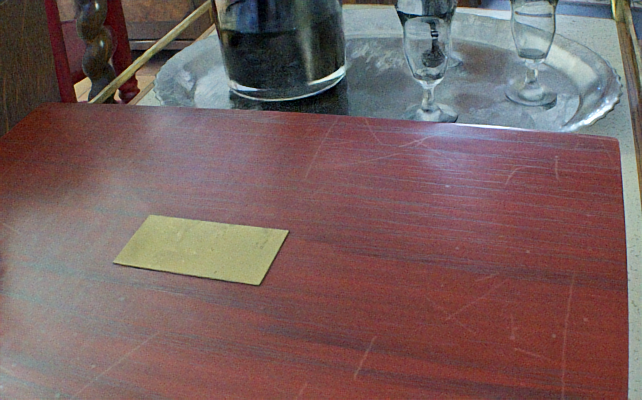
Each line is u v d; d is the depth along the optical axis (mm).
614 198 314
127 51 1724
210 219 334
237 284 295
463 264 290
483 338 255
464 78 605
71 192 367
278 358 259
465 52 649
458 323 263
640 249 404
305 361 256
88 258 319
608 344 244
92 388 254
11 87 580
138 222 338
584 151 349
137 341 272
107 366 263
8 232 343
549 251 290
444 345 255
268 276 297
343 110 578
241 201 343
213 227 327
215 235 322
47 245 330
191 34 2360
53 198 364
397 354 254
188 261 308
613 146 350
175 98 599
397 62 643
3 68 564
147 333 276
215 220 333
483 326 260
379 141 375
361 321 270
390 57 654
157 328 278
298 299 284
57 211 353
